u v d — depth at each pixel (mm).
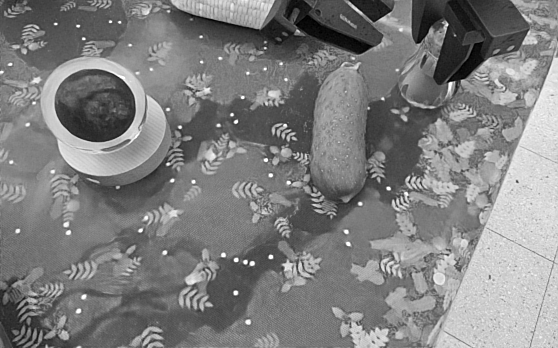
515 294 1076
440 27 352
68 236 339
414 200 364
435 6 352
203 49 442
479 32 279
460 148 392
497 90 427
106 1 472
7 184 359
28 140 381
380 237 347
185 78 422
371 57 444
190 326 309
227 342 304
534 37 463
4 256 329
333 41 354
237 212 354
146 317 311
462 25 280
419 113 410
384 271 333
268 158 380
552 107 1375
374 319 315
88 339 302
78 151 350
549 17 471
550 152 1290
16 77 416
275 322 312
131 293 319
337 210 357
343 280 329
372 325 312
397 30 464
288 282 327
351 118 348
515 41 265
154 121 367
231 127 395
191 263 331
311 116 404
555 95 1400
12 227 341
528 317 1049
